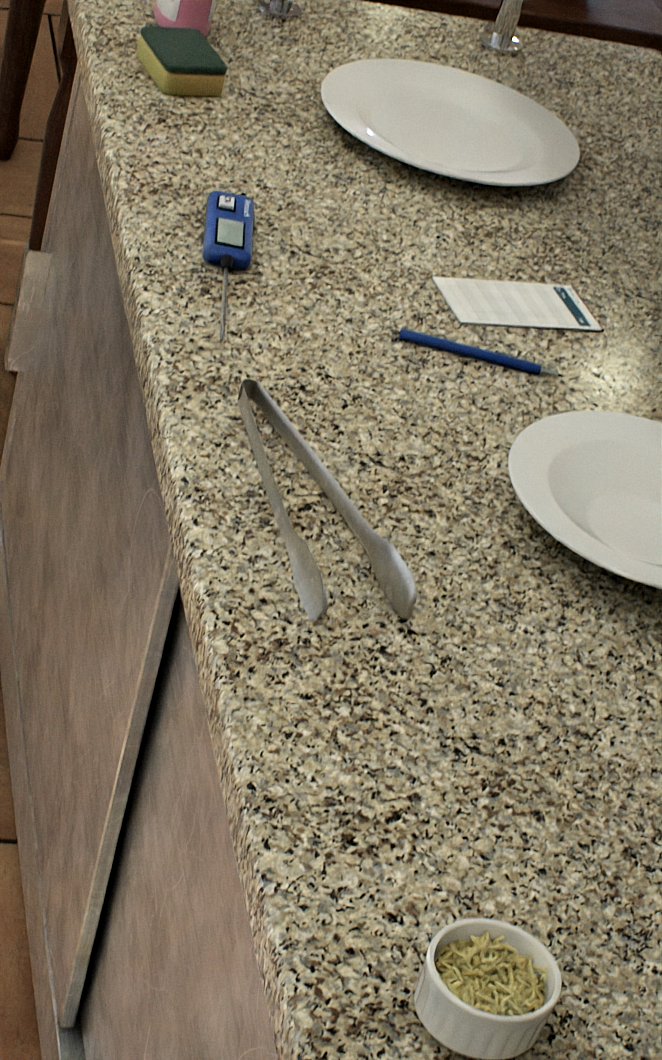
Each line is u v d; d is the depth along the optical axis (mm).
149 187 1951
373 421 1712
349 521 1568
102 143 2023
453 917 1277
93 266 2198
